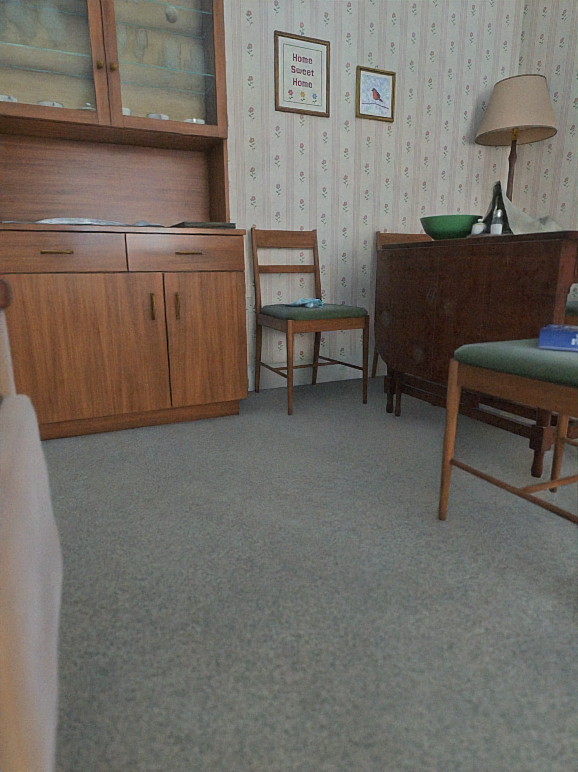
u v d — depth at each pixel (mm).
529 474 1545
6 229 1632
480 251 1550
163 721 712
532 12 2786
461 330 1660
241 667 807
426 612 932
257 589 1002
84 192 2071
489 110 2643
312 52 2367
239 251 1989
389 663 813
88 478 1538
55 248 1711
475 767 643
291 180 2471
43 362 1773
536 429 1487
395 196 2744
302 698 748
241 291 2029
